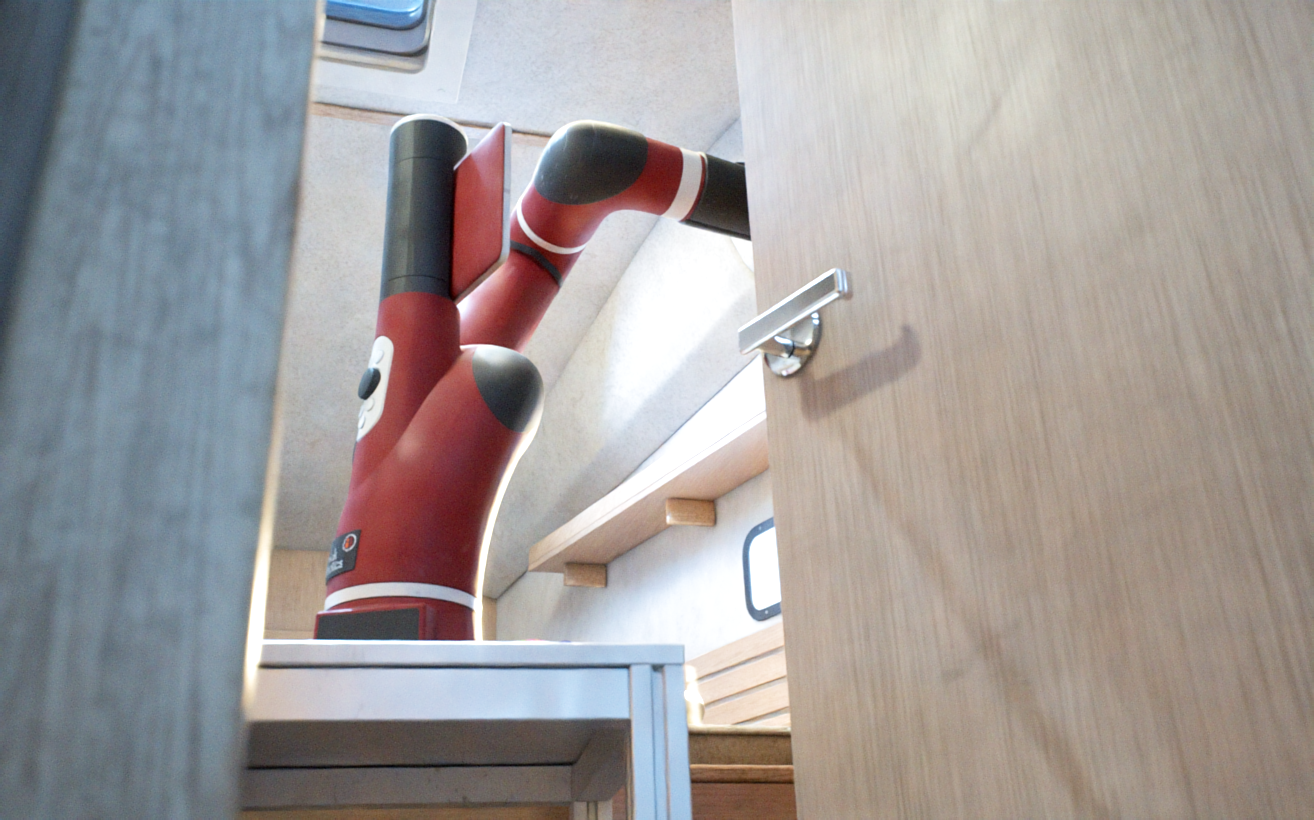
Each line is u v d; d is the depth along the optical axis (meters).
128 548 0.264
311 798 1.190
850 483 0.904
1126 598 0.696
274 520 3.250
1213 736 0.637
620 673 0.857
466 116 2.282
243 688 0.260
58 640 0.253
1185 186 0.726
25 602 0.254
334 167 2.361
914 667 0.814
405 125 1.266
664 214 1.516
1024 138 0.840
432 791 1.210
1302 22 0.687
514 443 1.140
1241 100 0.708
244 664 0.262
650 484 2.499
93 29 0.316
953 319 0.856
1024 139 0.839
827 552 0.908
